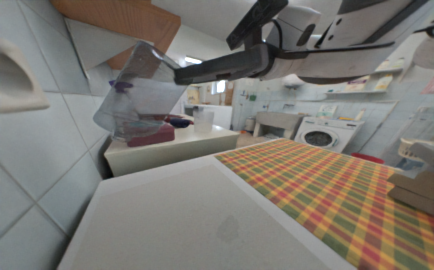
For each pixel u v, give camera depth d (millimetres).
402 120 1451
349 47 152
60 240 137
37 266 109
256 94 3201
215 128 562
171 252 117
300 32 165
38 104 87
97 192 188
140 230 136
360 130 1750
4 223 92
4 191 96
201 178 233
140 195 185
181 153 374
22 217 105
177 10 1482
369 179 256
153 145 316
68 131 189
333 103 1947
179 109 2070
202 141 390
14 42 129
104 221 144
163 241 126
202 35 1949
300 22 160
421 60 225
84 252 114
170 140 349
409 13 125
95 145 273
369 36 148
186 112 1943
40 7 181
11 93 79
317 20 155
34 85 87
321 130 1661
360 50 160
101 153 297
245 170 268
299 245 128
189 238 130
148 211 159
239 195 194
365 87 1646
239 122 3336
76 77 248
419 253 126
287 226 149
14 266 93
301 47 189
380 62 170
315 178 250
